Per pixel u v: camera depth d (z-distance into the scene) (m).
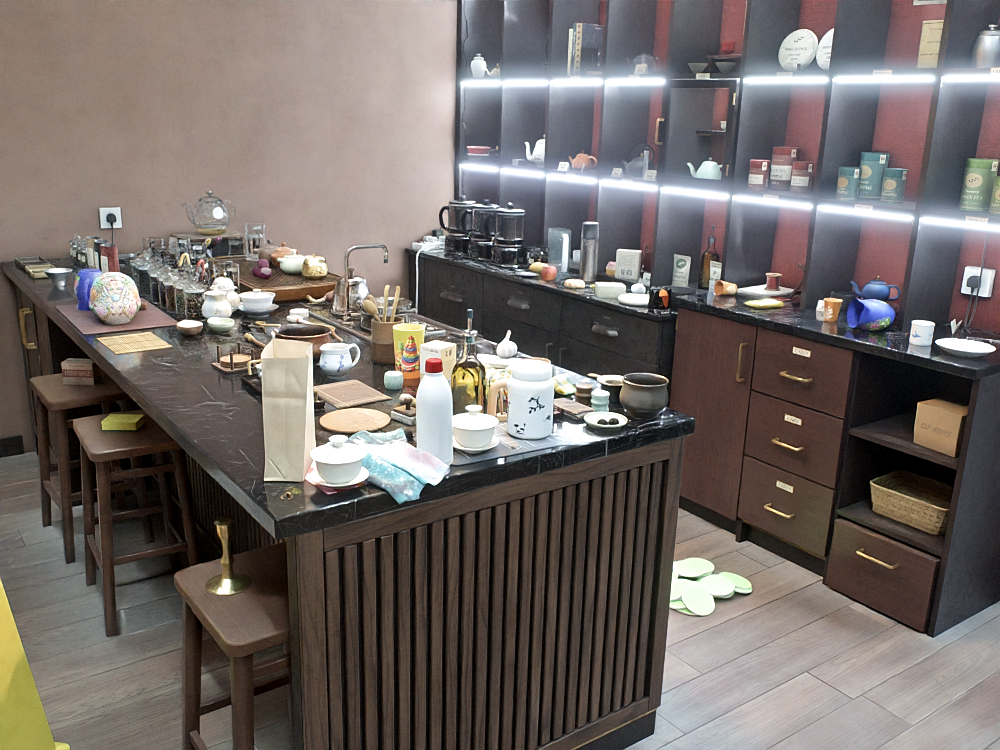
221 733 2.244
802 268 3.326
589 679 2.085
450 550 1.734
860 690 2.489
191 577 1.859
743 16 3.574
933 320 3.023
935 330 2.953
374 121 4.553
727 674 2.544
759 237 3.552
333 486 1.576
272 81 4.207
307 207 4.457
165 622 2.714
